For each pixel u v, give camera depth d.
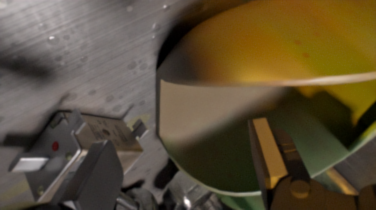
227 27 0.154
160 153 0.273
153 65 0.177
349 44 0.151
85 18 0.128
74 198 0.091
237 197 0.276
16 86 0.133
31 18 0.115
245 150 0.273
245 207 0.271
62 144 0.152
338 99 0.324
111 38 0.144
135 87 0.182
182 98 0.213
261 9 0.163
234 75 0.141
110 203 0.113
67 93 0.153
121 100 0.183
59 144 0.153
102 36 0.140
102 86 0.165
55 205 0.088
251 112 0.298
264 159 0.091
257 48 0.144
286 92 0.319
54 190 0.157
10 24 0.112
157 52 0.171
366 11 0.173
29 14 0.113
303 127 0.297
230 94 0.255
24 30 0.116
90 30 0.134
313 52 0.144
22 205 0.202
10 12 0.109
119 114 0.193
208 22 0.160
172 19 0.159
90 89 0.161
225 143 0.276
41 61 0.131
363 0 0.181
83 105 0.167
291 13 0.164
